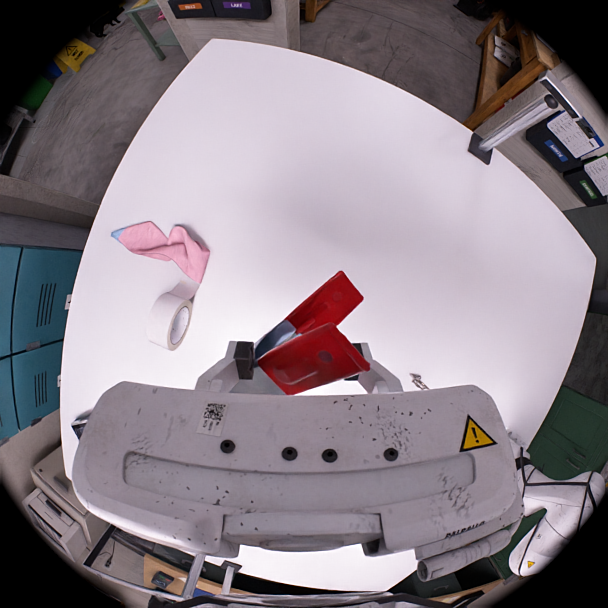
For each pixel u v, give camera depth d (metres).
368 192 0.474
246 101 0.452
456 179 0.473
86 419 0.481
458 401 0.112
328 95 0.453
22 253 0.372
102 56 1.091
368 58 1.182
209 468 0.086
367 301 0.492
